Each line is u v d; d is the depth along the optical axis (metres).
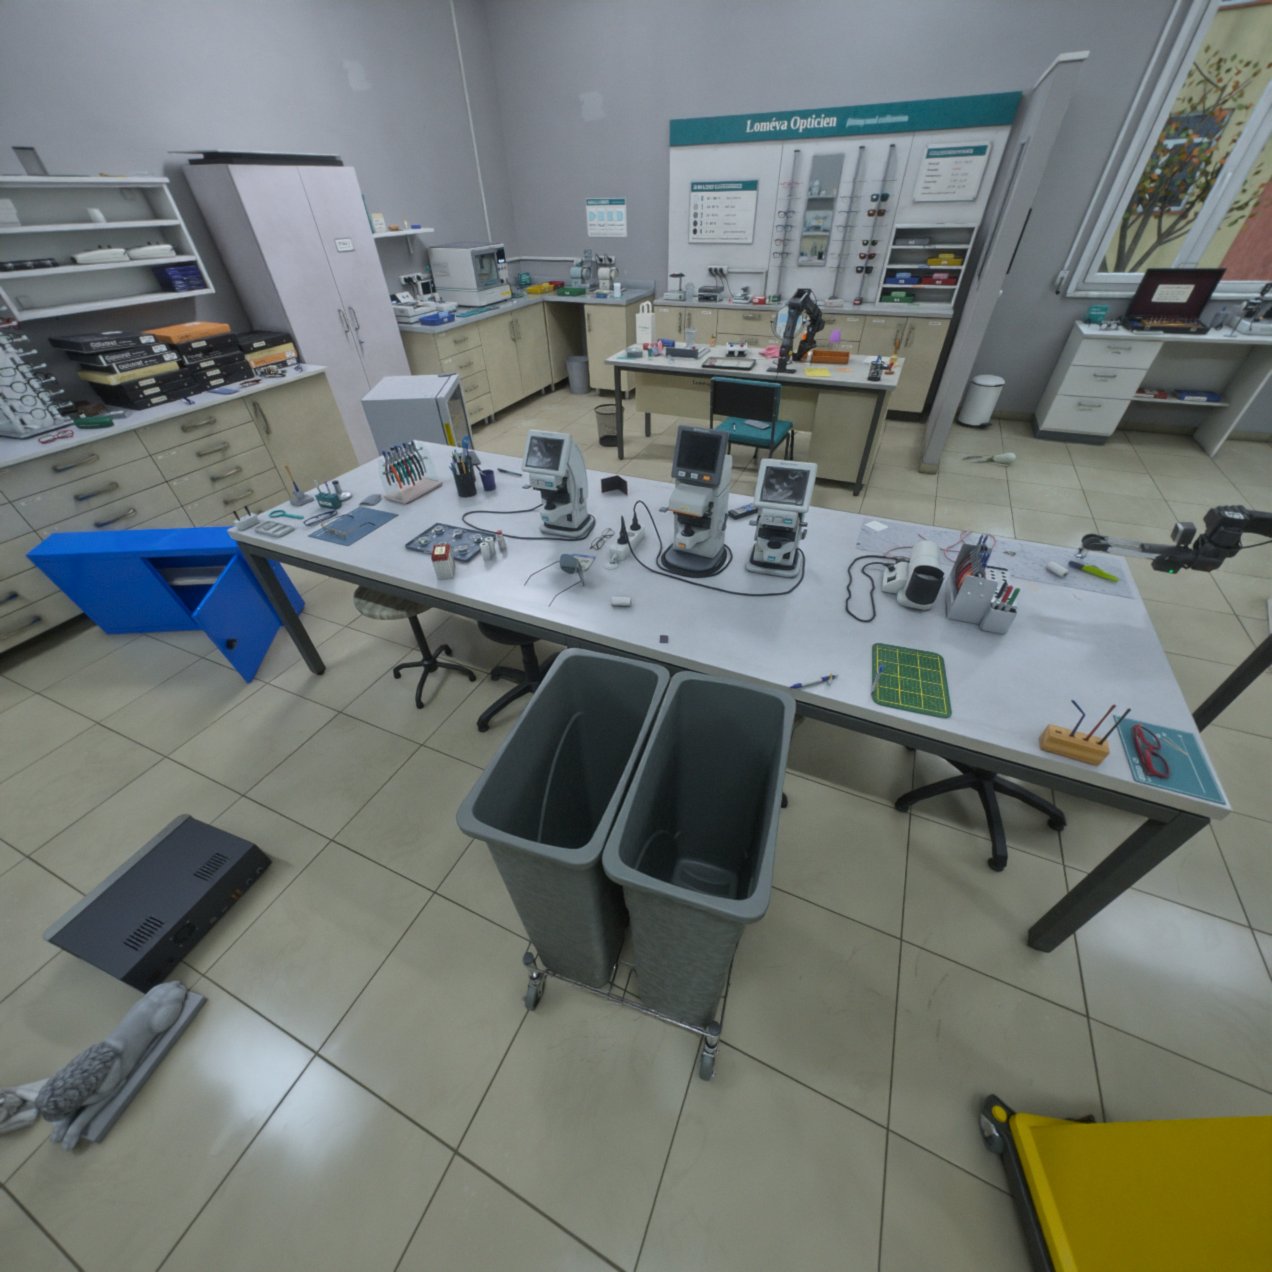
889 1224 1.184
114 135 2.916
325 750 2.205
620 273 5.546
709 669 1.435
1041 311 4.423
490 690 2.444
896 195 4.345
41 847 1.913
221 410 3.130
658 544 1.907
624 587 1.709
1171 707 1.278
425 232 4.744
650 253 5.326
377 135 4.164
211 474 3.165
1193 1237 0.851
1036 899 1.693
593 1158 1.270
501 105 5.121
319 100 3.750
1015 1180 1.181
